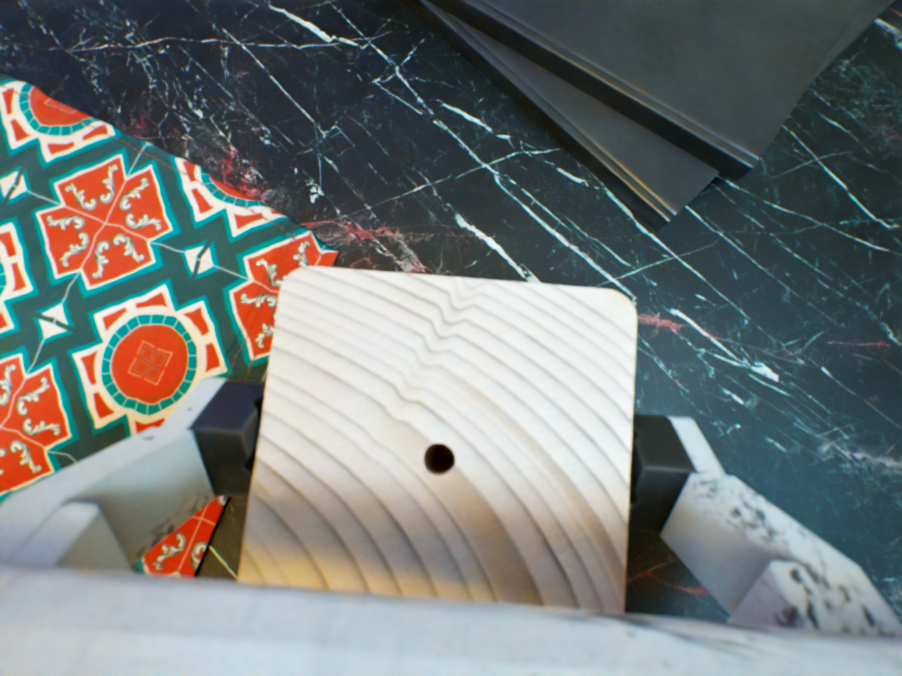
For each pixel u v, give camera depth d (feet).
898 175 0.520
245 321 0.528
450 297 0.292
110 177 0.560
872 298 0.504
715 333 0.507
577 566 0.267
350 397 0.287
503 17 0.504
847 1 0.486
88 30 0.599
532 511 0.273
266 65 0.579
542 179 0.541
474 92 0.560
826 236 0.515
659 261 0.521
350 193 0.551
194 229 0.546
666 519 0.290
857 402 0.490
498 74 0.535
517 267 0.529
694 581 0.475
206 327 0.530
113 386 0.526
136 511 0.250
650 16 0.495
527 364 0.284
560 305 0.288
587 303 0.287
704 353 0.505
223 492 0.295
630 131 0.510
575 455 0.276
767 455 0.488
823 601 0.200
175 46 0.589
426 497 0.277
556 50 0.496
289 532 0.278
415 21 0.577
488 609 0.166
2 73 0.590
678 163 0.503
